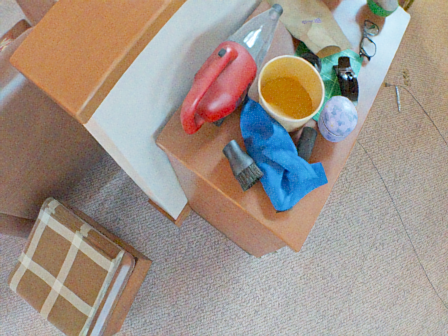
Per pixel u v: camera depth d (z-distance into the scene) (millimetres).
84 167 1209
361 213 1412
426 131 1500
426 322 1321
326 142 639
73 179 1203
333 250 1380
